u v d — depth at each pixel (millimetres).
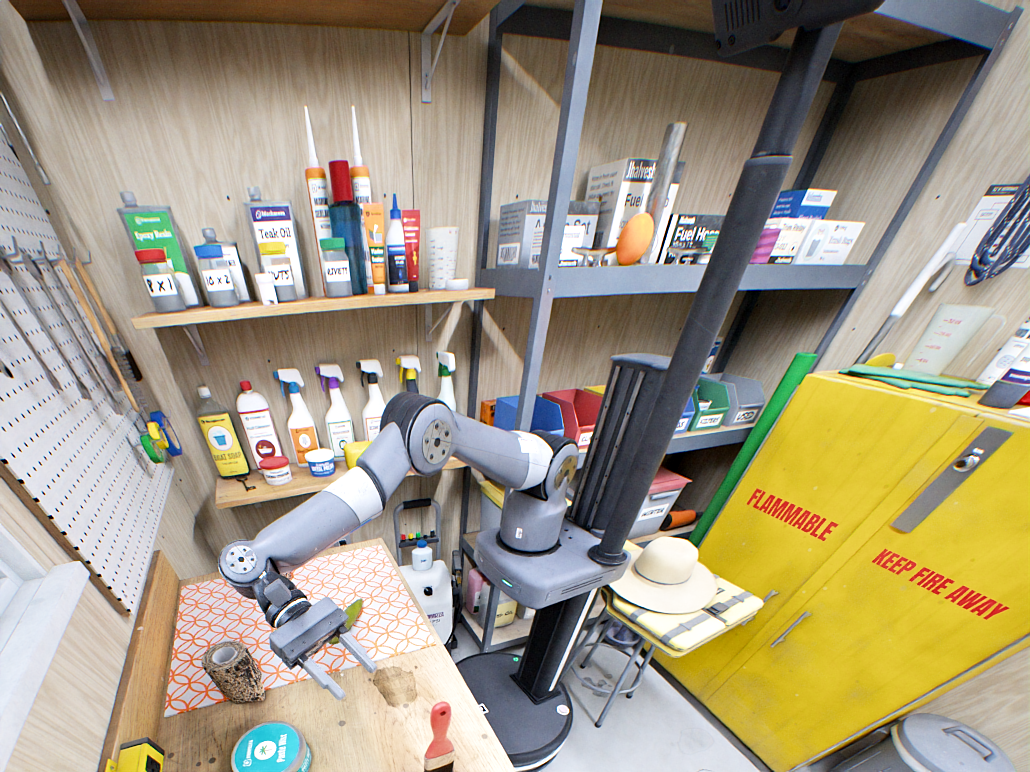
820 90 961
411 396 499
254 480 1194
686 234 1012
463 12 669
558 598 825
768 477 1169
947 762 1045
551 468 697
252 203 792
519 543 831
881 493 938
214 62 685
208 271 783
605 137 926
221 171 790
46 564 510
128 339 940
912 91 880
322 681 497
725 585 1211
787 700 1304
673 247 943
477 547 919
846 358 1179
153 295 786
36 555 496
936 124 867
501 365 1266
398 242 920
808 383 1009
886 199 991
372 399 1172
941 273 938
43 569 502
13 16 583
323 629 505
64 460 581
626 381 693
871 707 1083
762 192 405
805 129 1018
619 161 869
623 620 1172
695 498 1806
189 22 644
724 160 1026
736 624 1145
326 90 751
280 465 1118
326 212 843
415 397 494
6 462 455
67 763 450
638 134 938
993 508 775
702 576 1215
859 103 970
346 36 708
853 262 1094
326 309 851
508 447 613
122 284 868
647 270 881
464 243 1005
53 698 457
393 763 584
